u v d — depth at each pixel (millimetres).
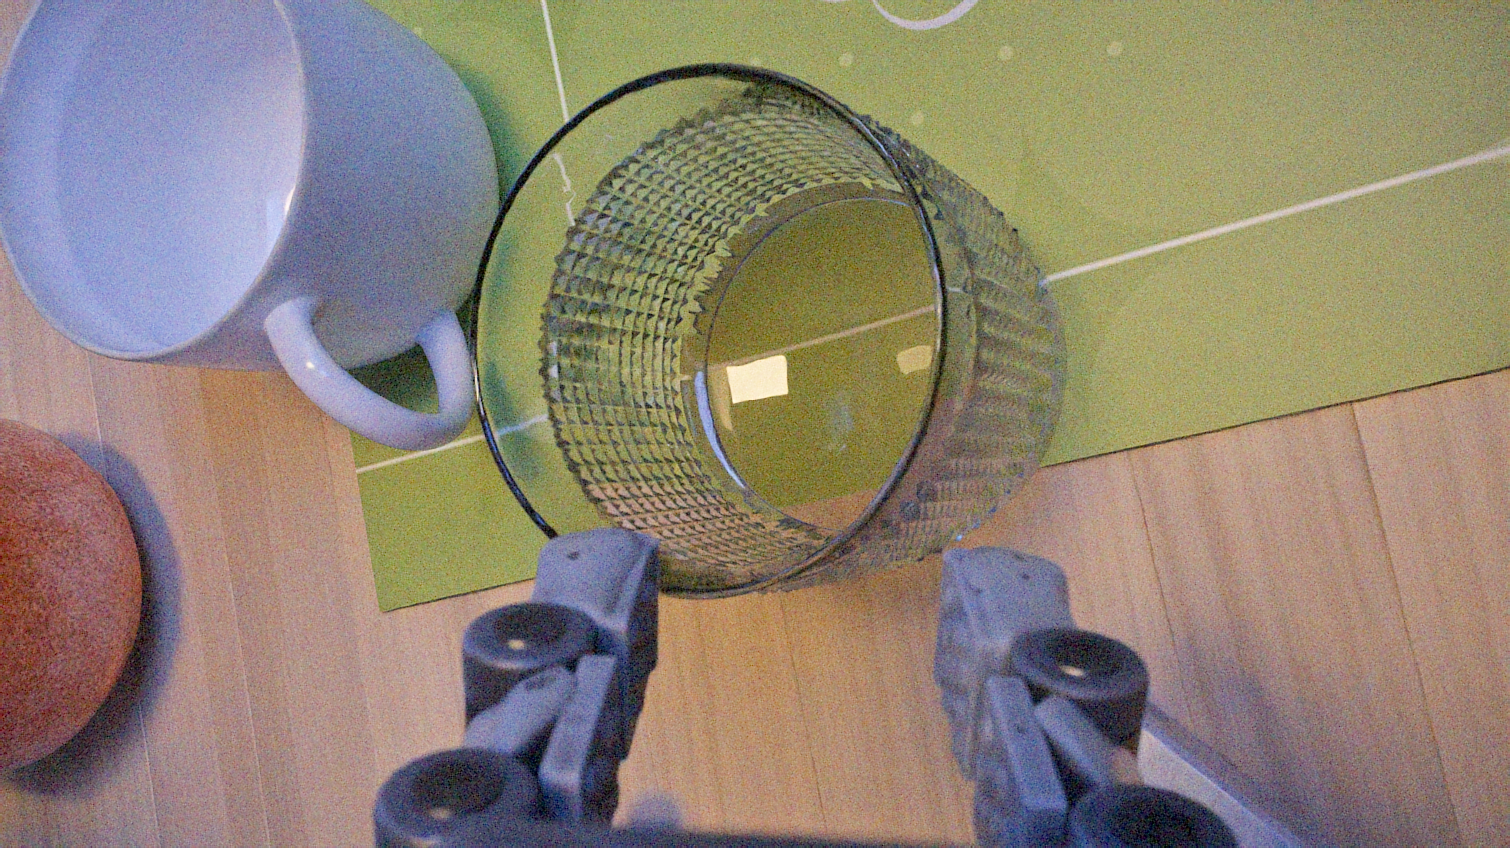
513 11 334
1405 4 248
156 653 391
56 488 357
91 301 302
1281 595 260
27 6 415
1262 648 261
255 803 374
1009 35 280
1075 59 274
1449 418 248
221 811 379
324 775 363
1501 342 241
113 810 397
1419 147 247
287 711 369
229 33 324
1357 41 252
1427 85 247
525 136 333
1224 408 261
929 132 287
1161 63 267
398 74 286
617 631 136
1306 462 258
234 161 348
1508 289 241
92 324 295
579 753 114
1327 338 254
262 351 286
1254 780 262
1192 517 267
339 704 361
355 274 282
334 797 362
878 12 293
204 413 383
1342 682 255
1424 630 249
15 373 417
